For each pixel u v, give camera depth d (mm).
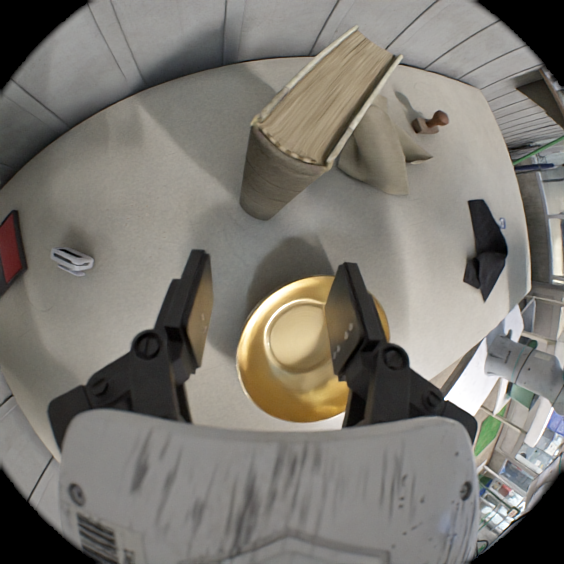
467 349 410
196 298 80
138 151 260
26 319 239
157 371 59
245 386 258
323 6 173
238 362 256
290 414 278
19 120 125
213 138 279
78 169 241
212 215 291
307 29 228
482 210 380
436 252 363
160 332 68
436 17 153
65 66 112
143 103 250
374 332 75
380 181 316
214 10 151
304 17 198
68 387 265
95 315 271
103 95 221
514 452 1518
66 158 232
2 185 204
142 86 250
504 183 401
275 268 313
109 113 239
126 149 256
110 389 55
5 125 104
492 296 414
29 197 221
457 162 360
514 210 417
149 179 269
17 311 232
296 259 317
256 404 253
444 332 386
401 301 356
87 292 265
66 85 146
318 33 241
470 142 366
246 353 288
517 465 1399
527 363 419
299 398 308
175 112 263
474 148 369
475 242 384
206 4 135
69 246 252
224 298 305
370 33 239
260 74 277
